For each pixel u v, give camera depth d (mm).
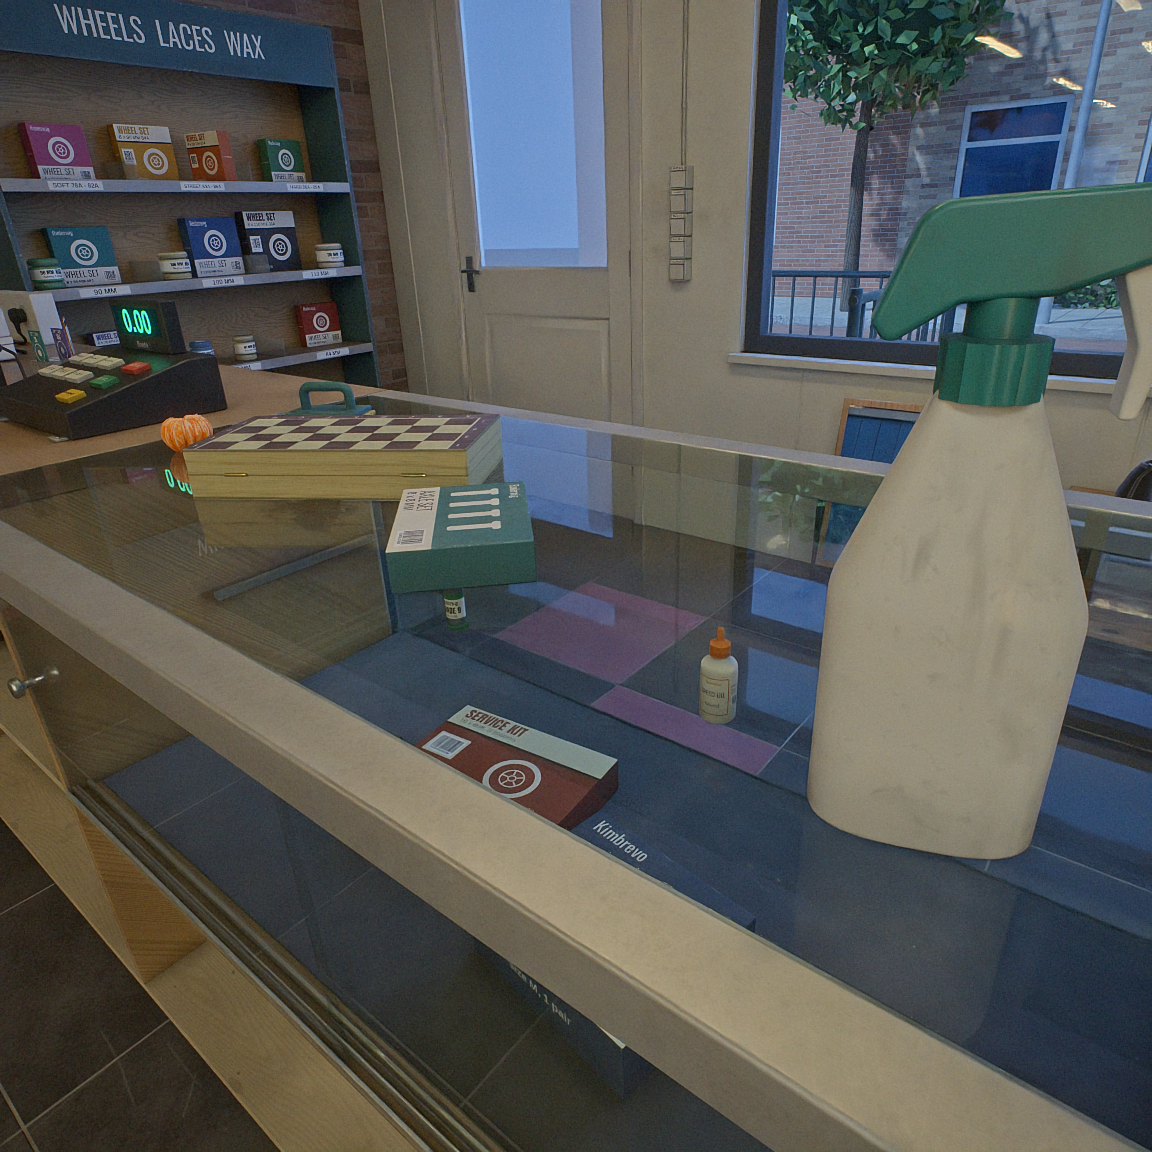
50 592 611
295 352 3311
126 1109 1181
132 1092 1204
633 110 2732
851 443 2520
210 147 2831
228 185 2852
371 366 3548
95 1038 1288
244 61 2799
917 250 256
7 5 2263
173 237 2984
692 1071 276
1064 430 2262
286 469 788
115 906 1173
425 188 3487
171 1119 1165
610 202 2932
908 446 287
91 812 1048
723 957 288
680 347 2958
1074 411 2230
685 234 2736
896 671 301
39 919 1519
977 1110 236
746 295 2765
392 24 3282
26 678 1005
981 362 260
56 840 1549
